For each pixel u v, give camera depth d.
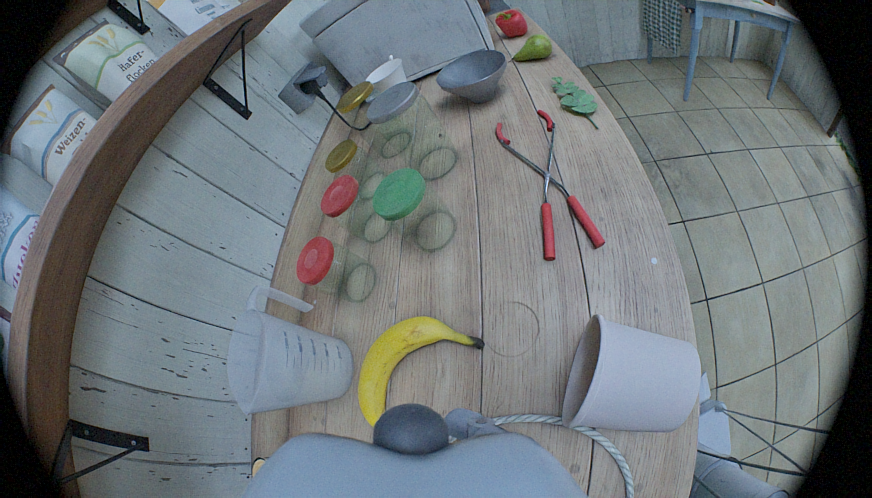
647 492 0.115
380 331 0.344
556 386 0.217
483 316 0.286
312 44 0.555
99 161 0.084
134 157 0.172
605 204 0.261
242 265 0.372
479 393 0.251
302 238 0.478
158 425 0.171
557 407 0.207
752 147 0.617
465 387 0.261
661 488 0.108
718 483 0.141
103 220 0.145
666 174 0.942
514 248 0.300
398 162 0.478
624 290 0.218
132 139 0.136
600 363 0.134
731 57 0.679
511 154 0.357
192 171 0.295
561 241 0.274
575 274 0.252
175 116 0.252
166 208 0.253
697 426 0.118
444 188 0.393
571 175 0.297
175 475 0.155
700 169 0.829
